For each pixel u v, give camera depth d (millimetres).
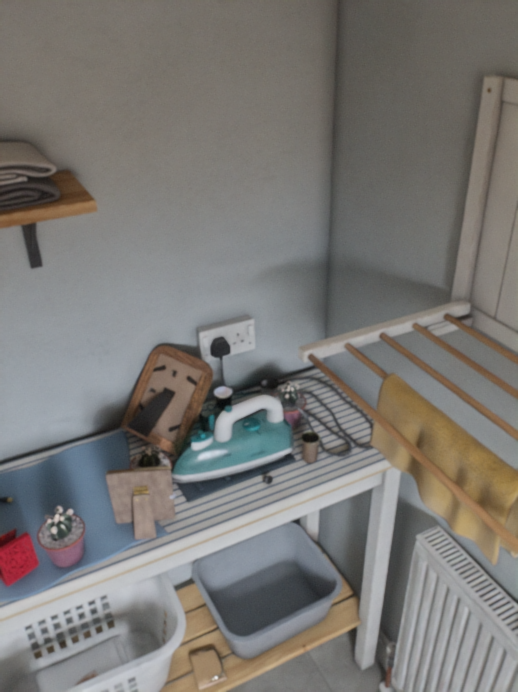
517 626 1280
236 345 1564
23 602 1100
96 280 1348
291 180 1456
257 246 1497
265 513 1287
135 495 1178
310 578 1878
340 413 1558
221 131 1322
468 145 1079
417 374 1385
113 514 1277
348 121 1381
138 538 1216
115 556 1184
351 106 1357
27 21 1065
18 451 1454
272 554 1942
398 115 1225
